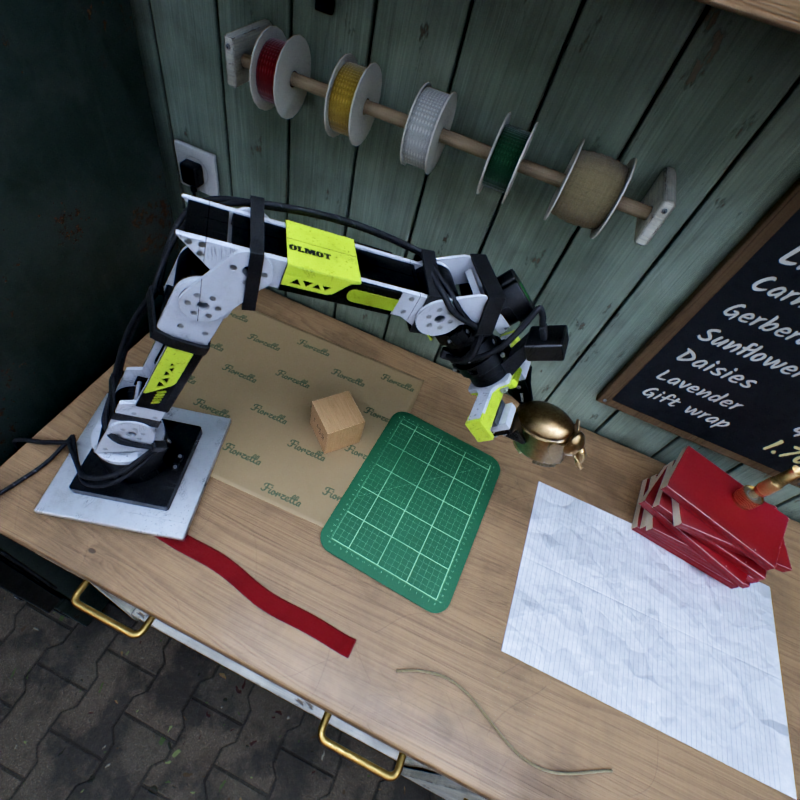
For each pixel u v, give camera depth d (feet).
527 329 2.737
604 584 2.466
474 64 1.920
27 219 2.136
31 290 2.308
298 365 2.992
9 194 2.015
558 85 1.861
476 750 1.942
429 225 2.515
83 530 2.188
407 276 1.664
